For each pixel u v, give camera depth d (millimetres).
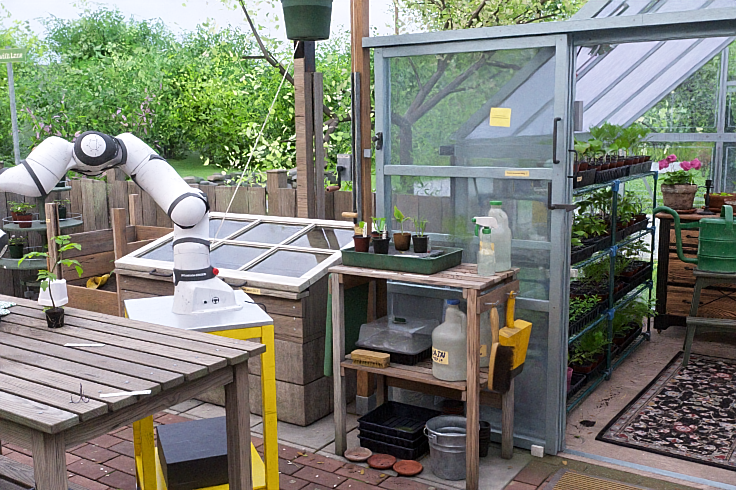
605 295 3977
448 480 2935
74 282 4706
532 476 2958
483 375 2907
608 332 3905
